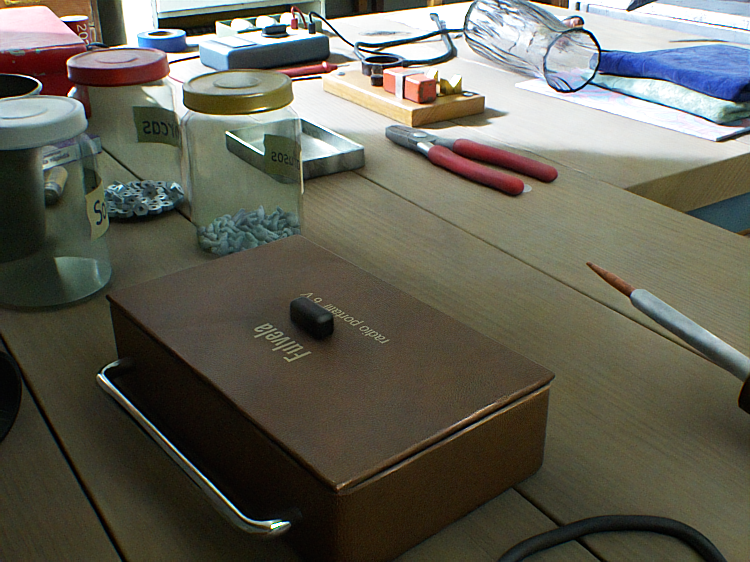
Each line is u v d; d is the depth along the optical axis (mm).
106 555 345
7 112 499
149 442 409
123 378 447
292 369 370
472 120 864
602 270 468
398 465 321
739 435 411
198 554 345
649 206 663
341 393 354
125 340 428
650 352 477
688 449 402
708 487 378
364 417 339
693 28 1325
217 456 378
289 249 477
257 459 346
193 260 584
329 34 1240
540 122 857
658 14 1363
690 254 587
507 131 831
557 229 625
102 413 430
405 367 371
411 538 341
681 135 817
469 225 633
